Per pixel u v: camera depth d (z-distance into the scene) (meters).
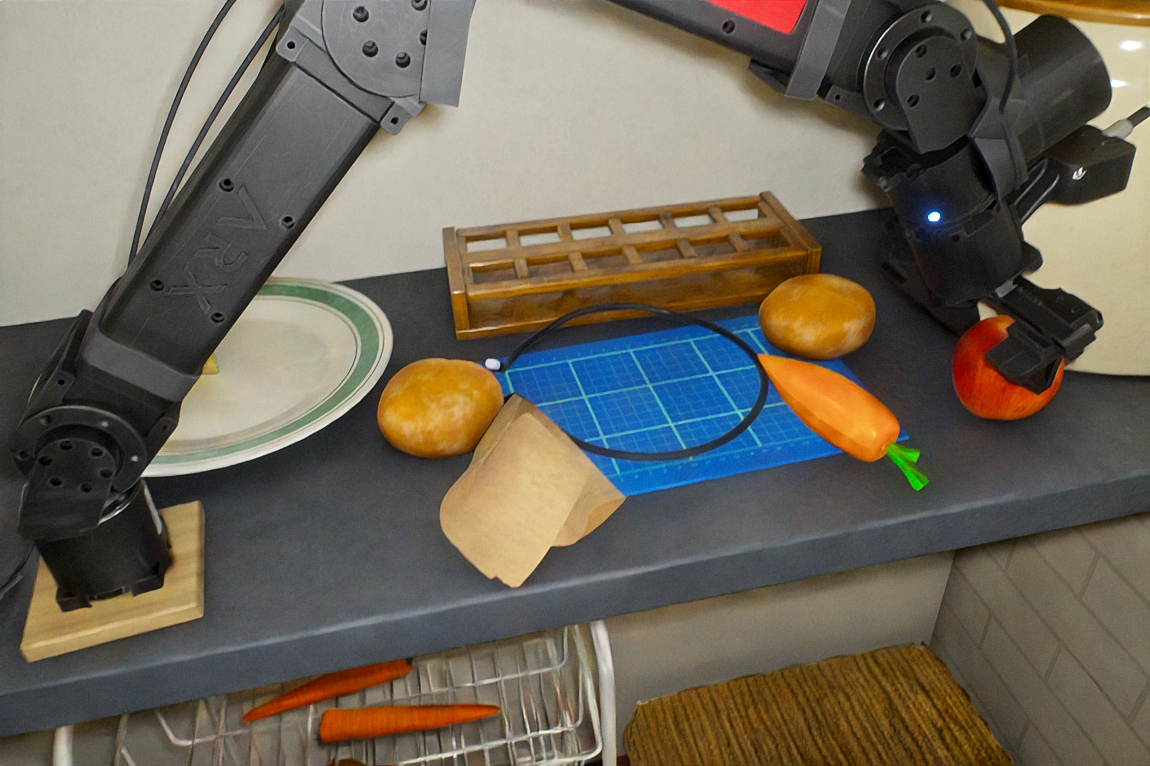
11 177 0.732
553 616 0.537
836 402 0.587
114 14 0.683
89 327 0.440
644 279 0.740
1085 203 0.576
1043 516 0.584
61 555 0.481
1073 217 0.584
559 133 0.808
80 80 0.703
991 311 0.669
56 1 0.670
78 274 0.787
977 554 1.212
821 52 0.424
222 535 0.567
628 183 0.850
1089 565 0.998
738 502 0.573
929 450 0.607
